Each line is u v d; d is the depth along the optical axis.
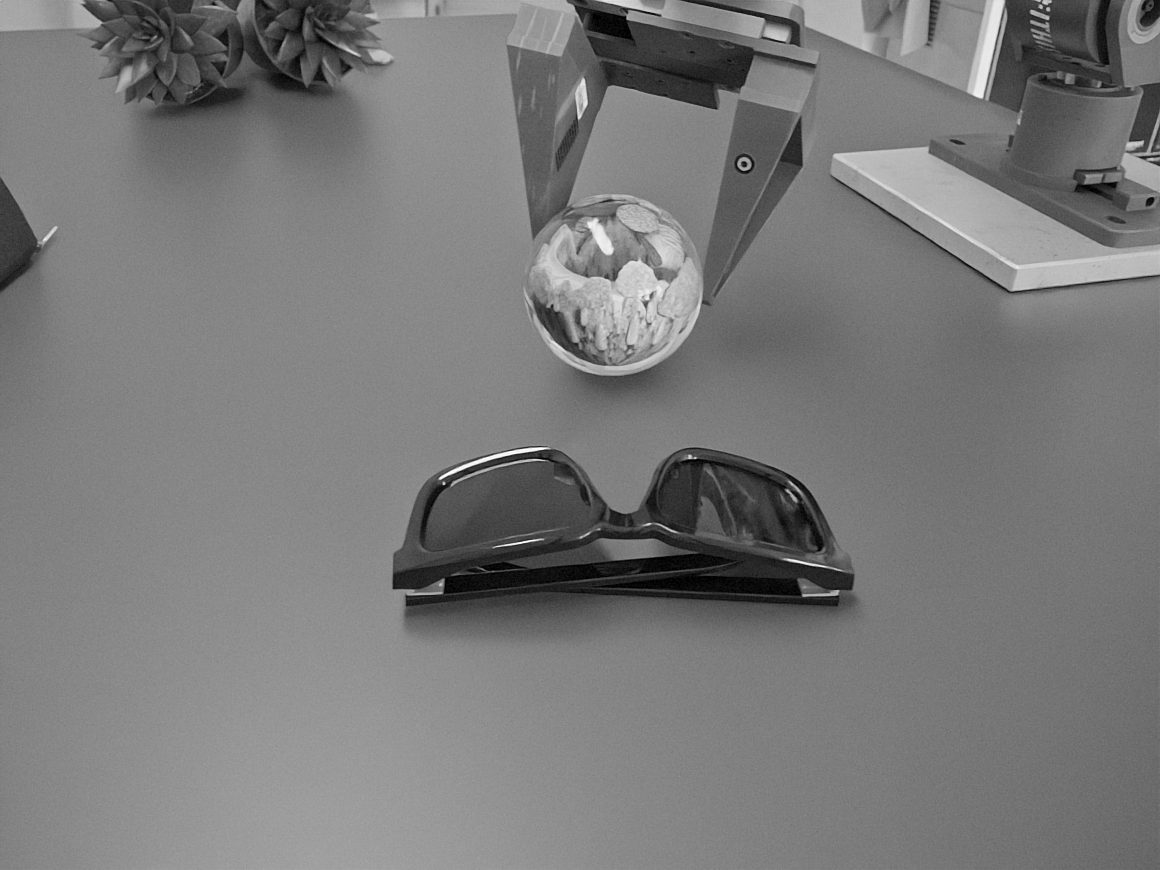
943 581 0.330
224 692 0.285
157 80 0.805
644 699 0.285
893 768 0.265
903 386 0.442
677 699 0.285
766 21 0.385
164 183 0.664
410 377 0.443
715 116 0.829
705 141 0.766
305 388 0.434
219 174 0.682
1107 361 0.465
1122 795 0.259
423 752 0.268
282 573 0.329
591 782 0.260
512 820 0.250
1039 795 0.259
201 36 0.790
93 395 0.426
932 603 0.321
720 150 0.746
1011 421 0.418
